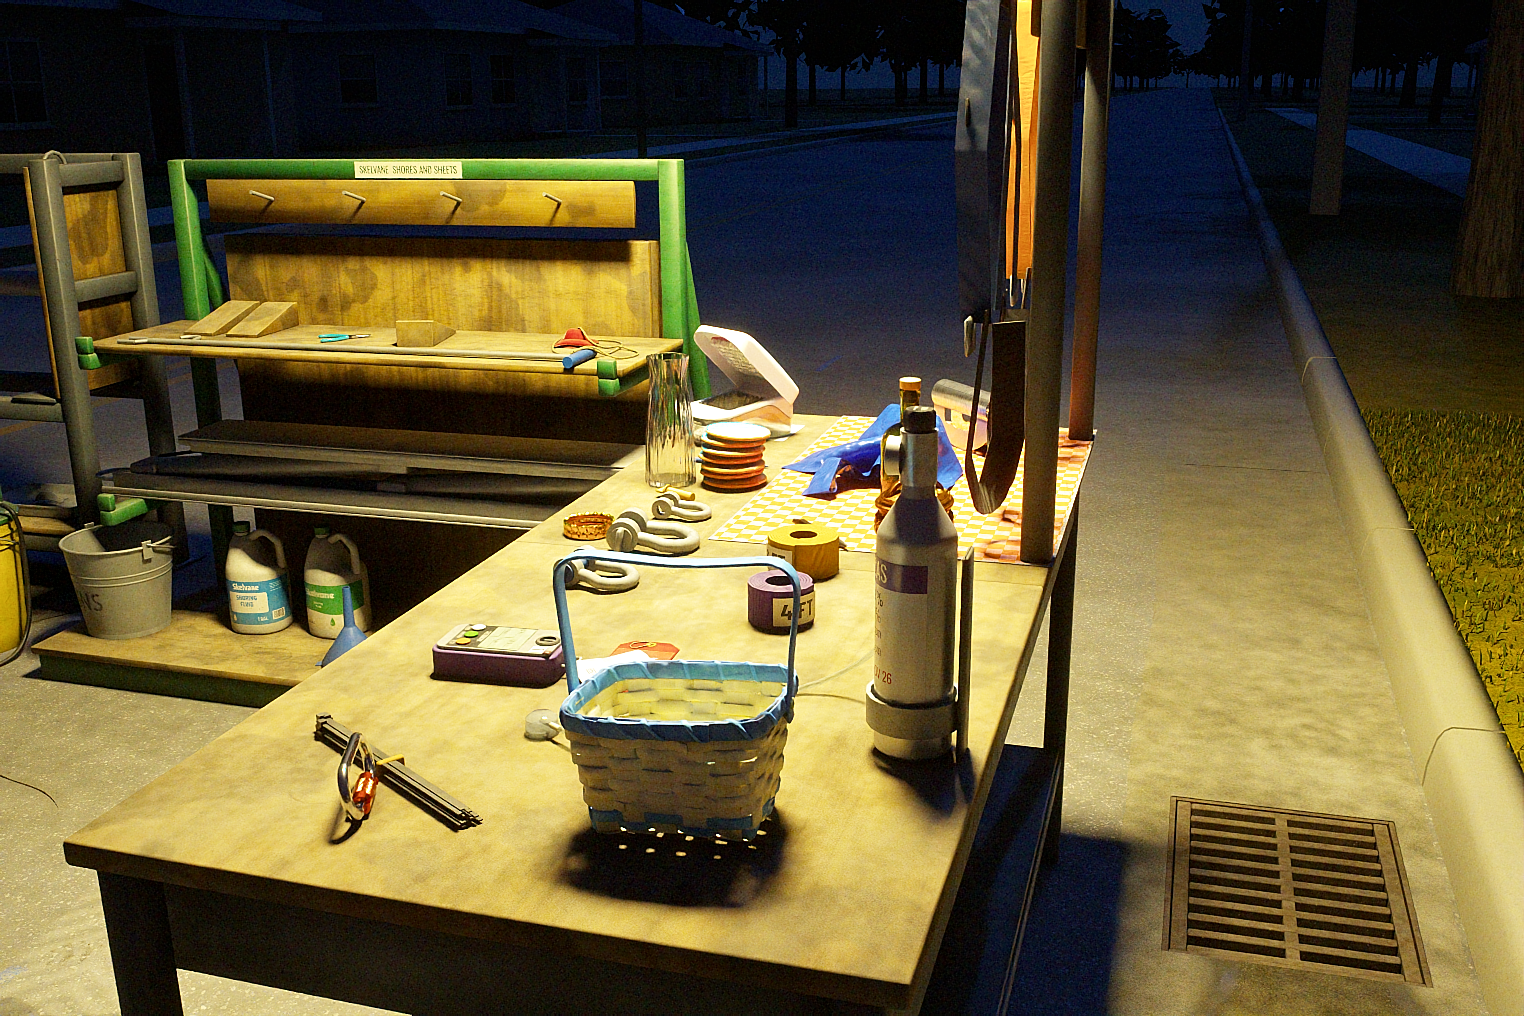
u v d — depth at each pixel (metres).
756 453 2.232
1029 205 2.265
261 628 3.759
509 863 1.172
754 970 1.043
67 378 4.125
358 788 1.259
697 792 1.157
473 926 1.107
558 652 1.532
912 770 1.325
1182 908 2.659
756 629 1.672
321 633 3.732
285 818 1.247
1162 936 2.571
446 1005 1.221
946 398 2.484
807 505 2.157
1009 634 1.649
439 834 1.218
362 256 3.748
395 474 3.629
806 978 1.032
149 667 3.601
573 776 1.320
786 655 1.595
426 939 1.207
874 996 1.020
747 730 1.134
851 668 1.558
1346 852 2.851
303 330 3.680
